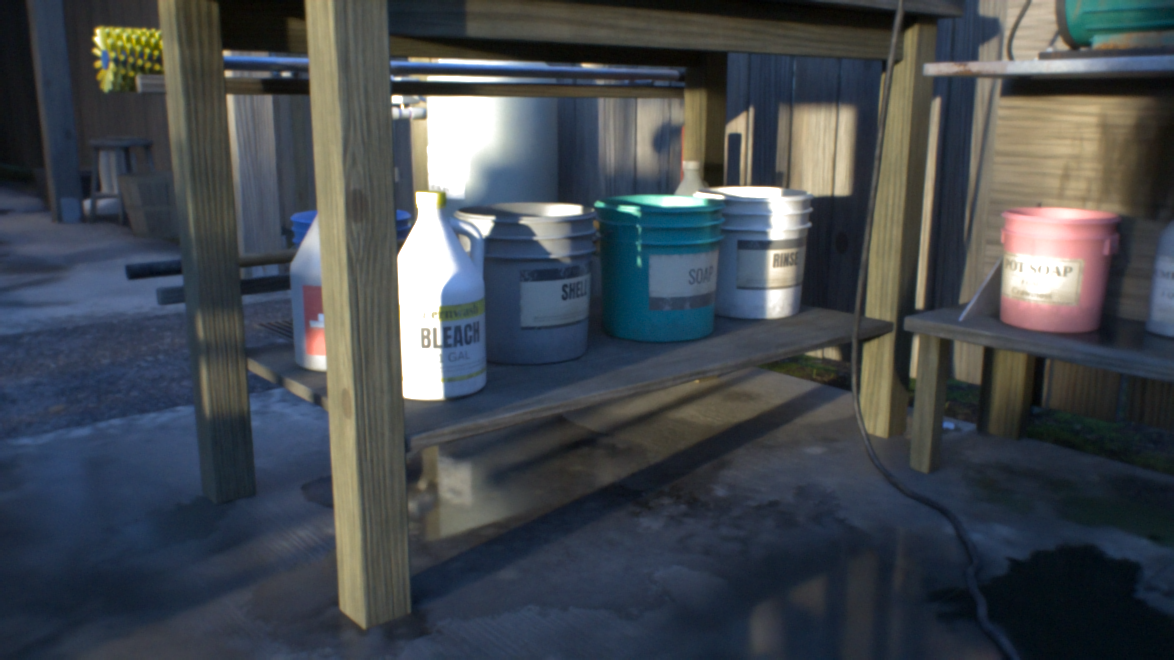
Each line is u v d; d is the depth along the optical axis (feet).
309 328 5.016
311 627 4.125
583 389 4.787
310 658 3.895
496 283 5.122
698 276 5.680
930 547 4.891
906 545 4.912
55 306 10.567
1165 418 6.109
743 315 6.349
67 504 5.373
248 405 5.394
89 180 20.939
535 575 4.586
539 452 6.202
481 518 5.213
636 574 4.599
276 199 11.140
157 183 15.568
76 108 24.732
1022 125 6.056
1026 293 5.388
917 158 6.148
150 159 17.834
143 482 5.690
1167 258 5.196
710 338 5.838
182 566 4.662
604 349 5.567
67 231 16.673
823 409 7.096
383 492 4.044
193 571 4.613
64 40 17.218
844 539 4.977
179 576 4.564
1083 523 5.178
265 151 10.966
